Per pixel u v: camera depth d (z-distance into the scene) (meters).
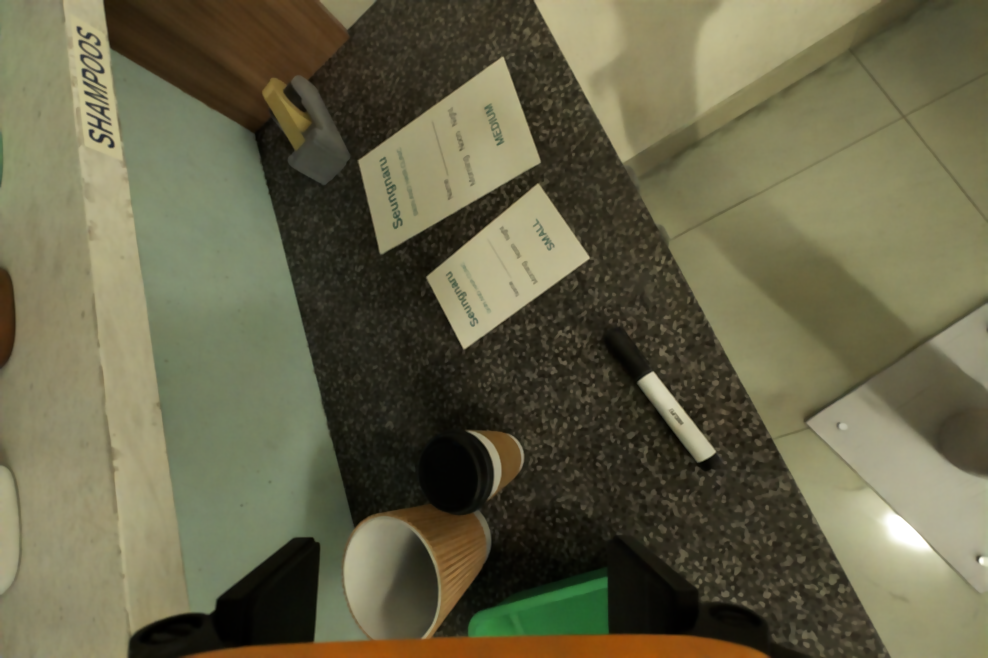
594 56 0.784
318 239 0.551
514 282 0.414
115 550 0.142
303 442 0.472
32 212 0.204
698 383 0.335
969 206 0.900
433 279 0.459
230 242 0.506
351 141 0.540
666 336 0.349
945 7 0.947
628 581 0.109
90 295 0.167
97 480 0.151
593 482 0.365
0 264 0.218
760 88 1.039
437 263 0.461
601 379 0.369
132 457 0.154
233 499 0.381
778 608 0.299
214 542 0.353
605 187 0.383
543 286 0.400
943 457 0.874
